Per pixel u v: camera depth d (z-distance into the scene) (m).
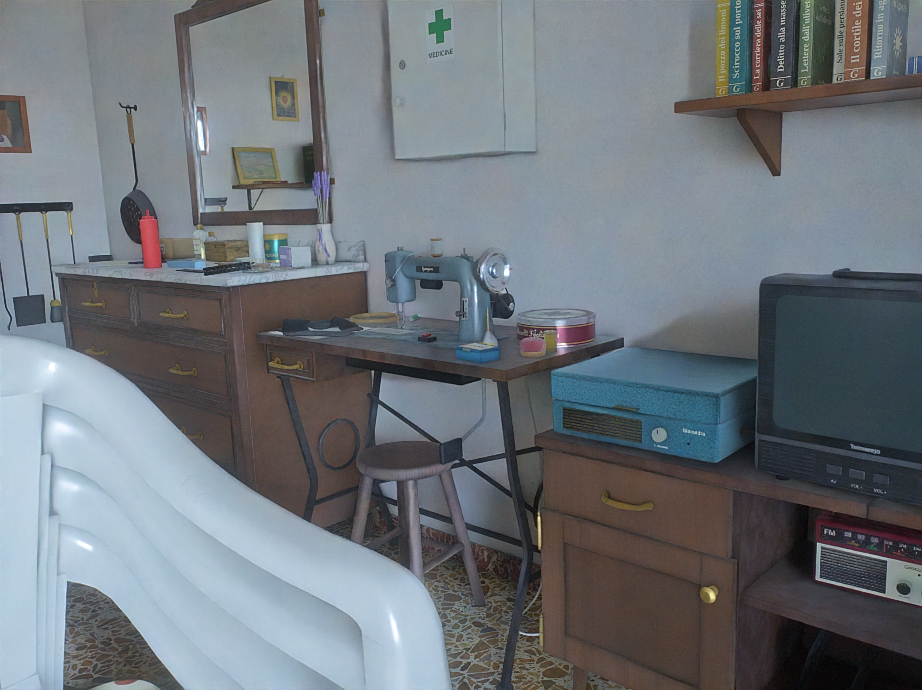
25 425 0.811
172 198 3.410
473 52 2.018
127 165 3.632
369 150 2.548
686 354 1.786
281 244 2.736
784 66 1.518
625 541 1.593
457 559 2.545
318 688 0.682
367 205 2.593
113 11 3.504
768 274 1.756
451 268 2.021
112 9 3.508
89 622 2.260
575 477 1.651
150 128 3.444
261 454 2.396
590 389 1.616
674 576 1.536
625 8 1.886
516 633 1.870
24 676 0.789
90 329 2.933
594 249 2.044
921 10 1.490
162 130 3.380
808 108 1.614
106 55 3.607
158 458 0.777
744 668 1.520
